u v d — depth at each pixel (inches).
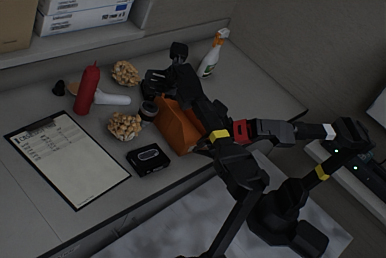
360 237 85.22
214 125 45.51
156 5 71.98
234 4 88.68
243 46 90.39
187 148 63.86
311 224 67.21
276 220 61.36
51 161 55.40
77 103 61.61
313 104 84.10
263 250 60.61
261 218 62.66
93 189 54.87
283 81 86.79
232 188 41.72
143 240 54.96
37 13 44.15
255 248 60.34
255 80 85.03
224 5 86.33
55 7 43.47
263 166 72.15
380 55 74.21
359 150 54.87
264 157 73.74
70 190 53.58
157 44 78.34
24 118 58.70
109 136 61.96
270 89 84.79
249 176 42.50
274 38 85.58
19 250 46.64
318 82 82.31
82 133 60.30
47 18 43.94
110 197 55.19
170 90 52.64
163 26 77.17
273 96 83.54
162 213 58.72
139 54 76.64
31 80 62.90
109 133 62.33
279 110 81.14
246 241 60.60
